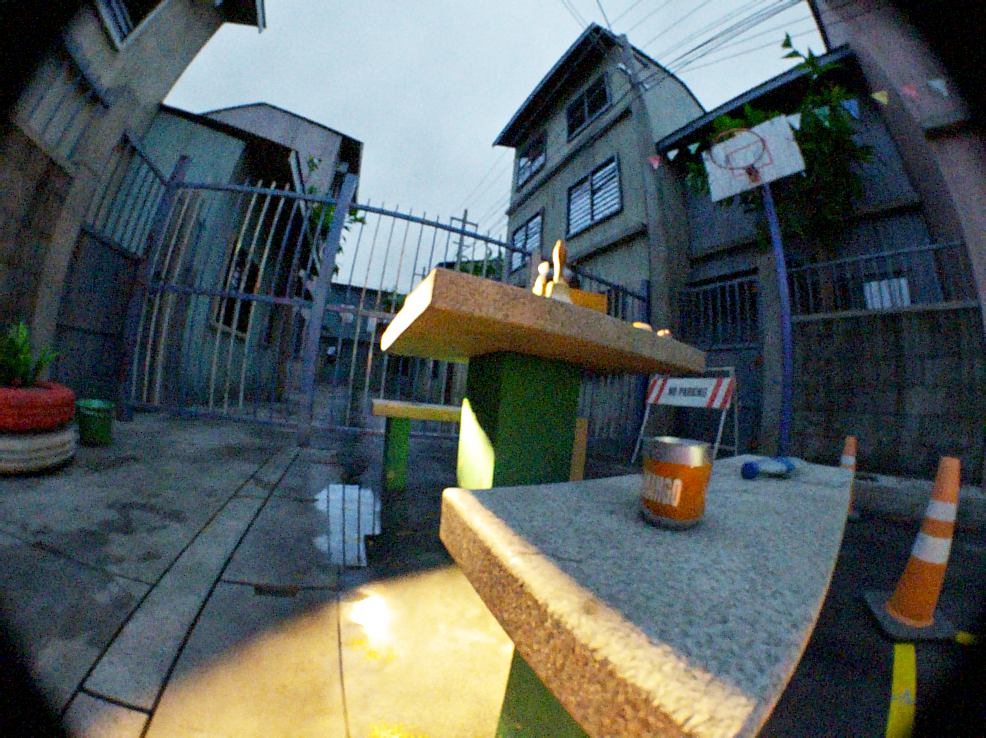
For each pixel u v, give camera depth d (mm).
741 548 169
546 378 879
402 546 892
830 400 1585
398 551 856
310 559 700
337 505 1112
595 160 4553
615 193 4109
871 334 1274
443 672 416
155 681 169
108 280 1064
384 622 529
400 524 1054
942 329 715
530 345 700
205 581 454
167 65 1336
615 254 4104
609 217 4236
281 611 469
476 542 215
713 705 54
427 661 438
